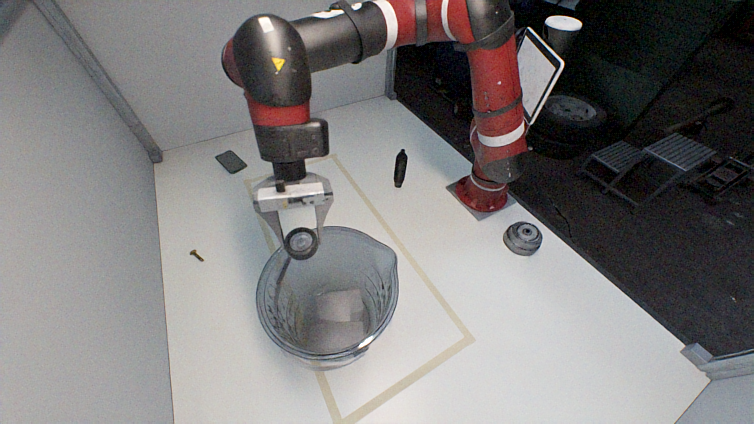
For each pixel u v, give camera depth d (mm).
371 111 1549
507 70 540
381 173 1221
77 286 532
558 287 892
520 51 812
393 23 539
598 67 2450
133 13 934
